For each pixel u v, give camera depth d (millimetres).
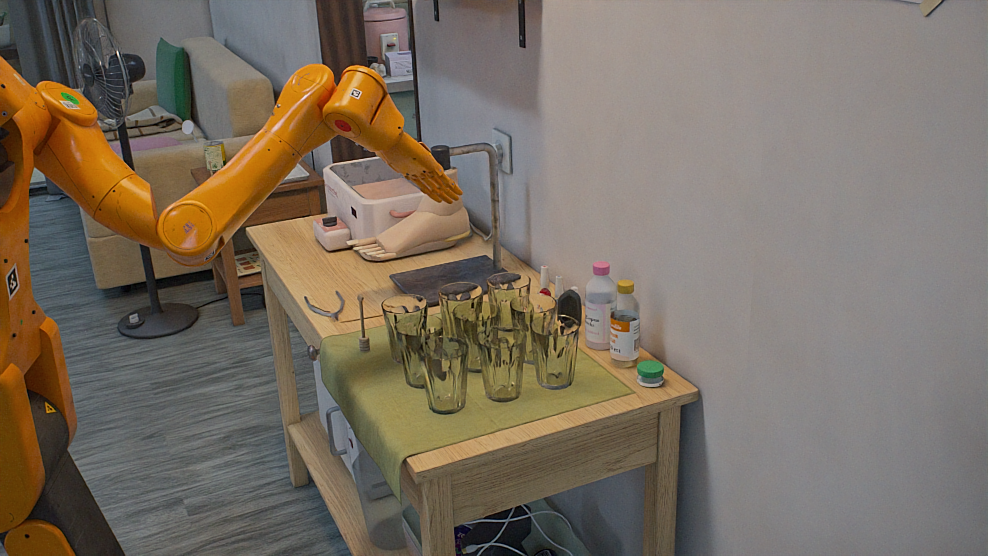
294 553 2398
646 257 1666
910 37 1069
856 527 1309
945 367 1115
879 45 1111
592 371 1652
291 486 2662
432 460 1423
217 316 3719
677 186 1538
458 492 1477
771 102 1297
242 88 3930
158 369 3333
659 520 1680
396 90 3532
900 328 1166
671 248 1589
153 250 3854
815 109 1224
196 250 1432
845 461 1303
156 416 3039
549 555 1917
